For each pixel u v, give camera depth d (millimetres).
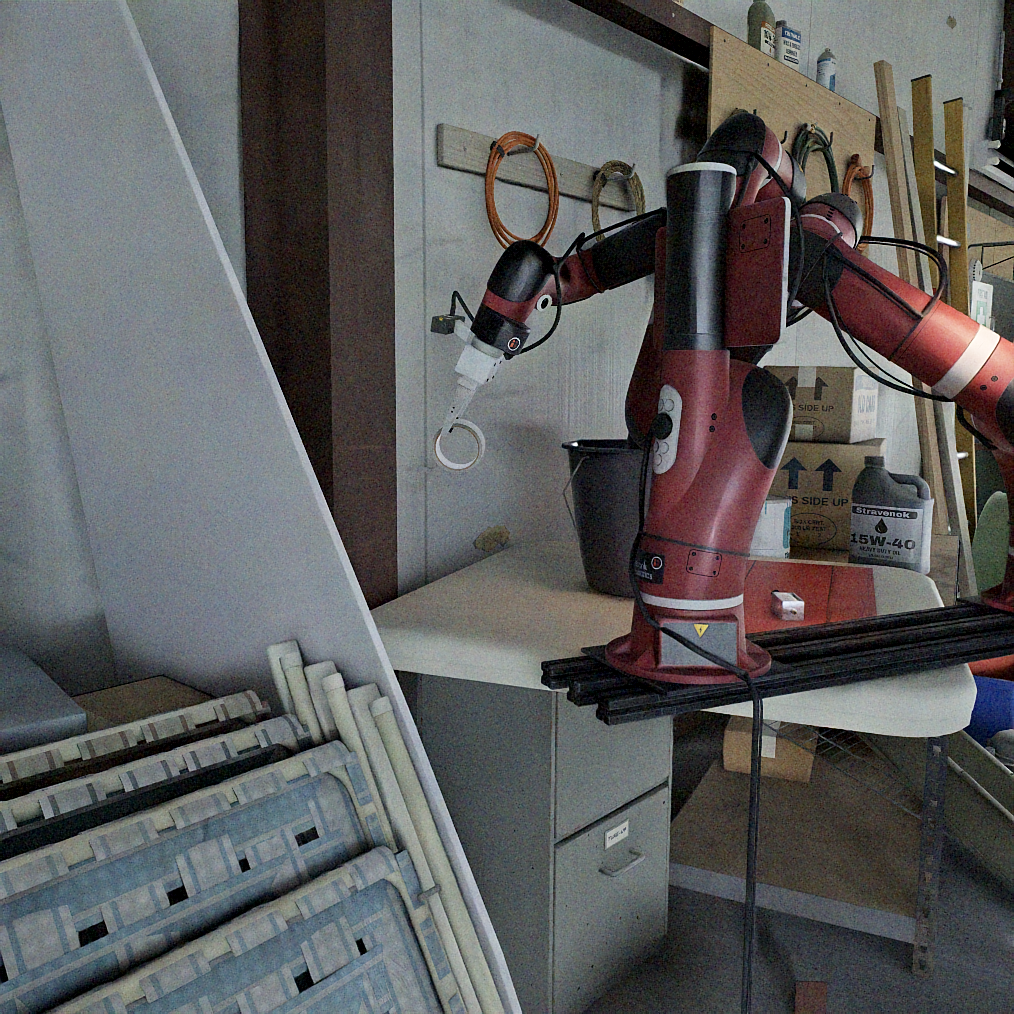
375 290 1716
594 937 1792
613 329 2744
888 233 4237
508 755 1712
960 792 2236
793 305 1562
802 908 2017
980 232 5058
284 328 1862
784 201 1035
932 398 1386
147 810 856
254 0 1759
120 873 823
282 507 1156
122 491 1441
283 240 1838
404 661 1456
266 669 1275
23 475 1557
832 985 1892
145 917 819
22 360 1540
